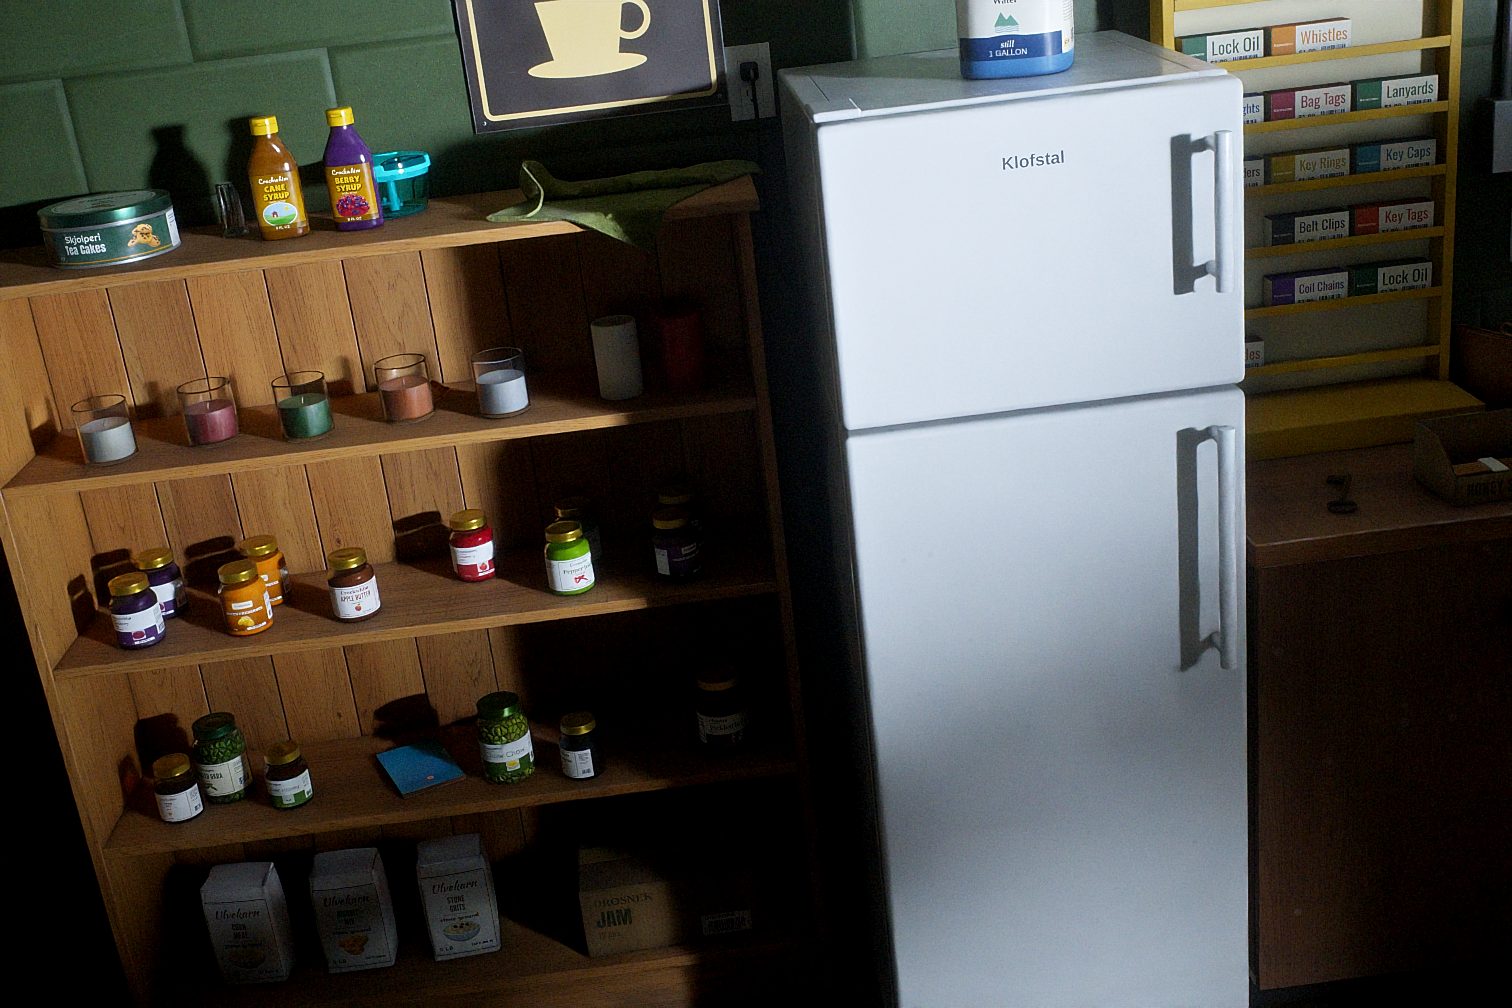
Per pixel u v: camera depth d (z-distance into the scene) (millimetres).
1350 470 2603
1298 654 2471
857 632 2379
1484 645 2485
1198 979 2534
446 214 2555
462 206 2604
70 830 3053
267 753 2773
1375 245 2757
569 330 2778
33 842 3060
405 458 2836
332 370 2776
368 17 2606
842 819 3144
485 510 2876
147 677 2943
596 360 2599
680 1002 2922
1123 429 2226
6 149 2640
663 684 3009
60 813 3040
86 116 2631
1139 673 2351
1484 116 2750
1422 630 2470
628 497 2884
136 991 2823
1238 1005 2555
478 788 2788
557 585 2669
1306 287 2730
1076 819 2426
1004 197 2111
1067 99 2079
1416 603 2454
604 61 2644
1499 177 2804
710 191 2499
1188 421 2228
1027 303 2159
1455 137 2653
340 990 2884
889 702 2343
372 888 2874
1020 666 2336
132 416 2782
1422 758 2544
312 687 2969
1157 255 2148
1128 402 2224
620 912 2867
